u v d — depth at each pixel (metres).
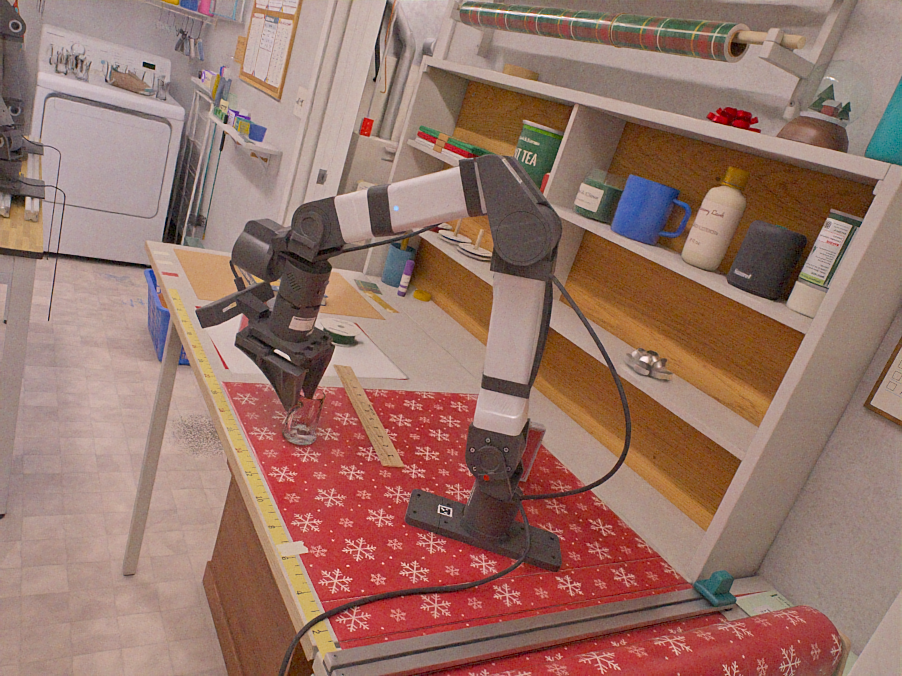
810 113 0.884
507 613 0.745
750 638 0.682
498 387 0.798
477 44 1.672
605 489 1.088
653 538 0.990
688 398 1.029
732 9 1.112
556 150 1.324
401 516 0.853
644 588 0.867
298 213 0.820
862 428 0.891
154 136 3.657
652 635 0.785
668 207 1.096
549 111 1.458
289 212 2.781
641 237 1.106
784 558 0.960
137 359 2.925
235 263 0.875
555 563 0.840
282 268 0.882
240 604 1.625
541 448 1.156
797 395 0.836
